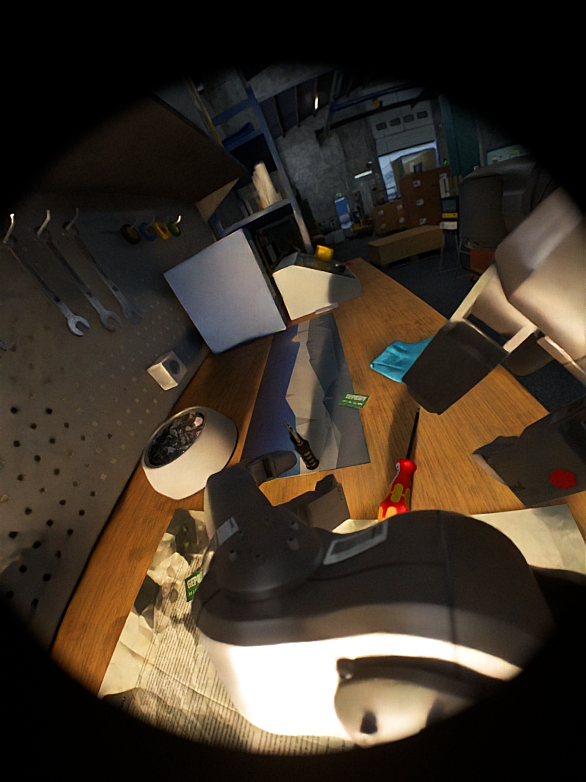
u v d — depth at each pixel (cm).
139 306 55.4
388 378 37.5
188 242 84.5
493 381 28.3
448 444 25.0
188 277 62.2
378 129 1103.3
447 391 9.1
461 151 254.7
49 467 29.6
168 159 47.1
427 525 5.2
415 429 27.5
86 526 32.4
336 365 45.9
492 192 13.1
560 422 6.2
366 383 38.7
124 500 41.1
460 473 22.1
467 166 268.0
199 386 66.9
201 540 28.3
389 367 38.6
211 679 15.9
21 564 21.8
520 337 6.4
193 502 34.0
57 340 34.5
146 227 57.7
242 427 43.4
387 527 6.0
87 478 35.1
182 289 64.5
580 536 13.1
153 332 58.8
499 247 5.7
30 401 28.8
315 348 54.9
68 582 26.6
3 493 22.6
